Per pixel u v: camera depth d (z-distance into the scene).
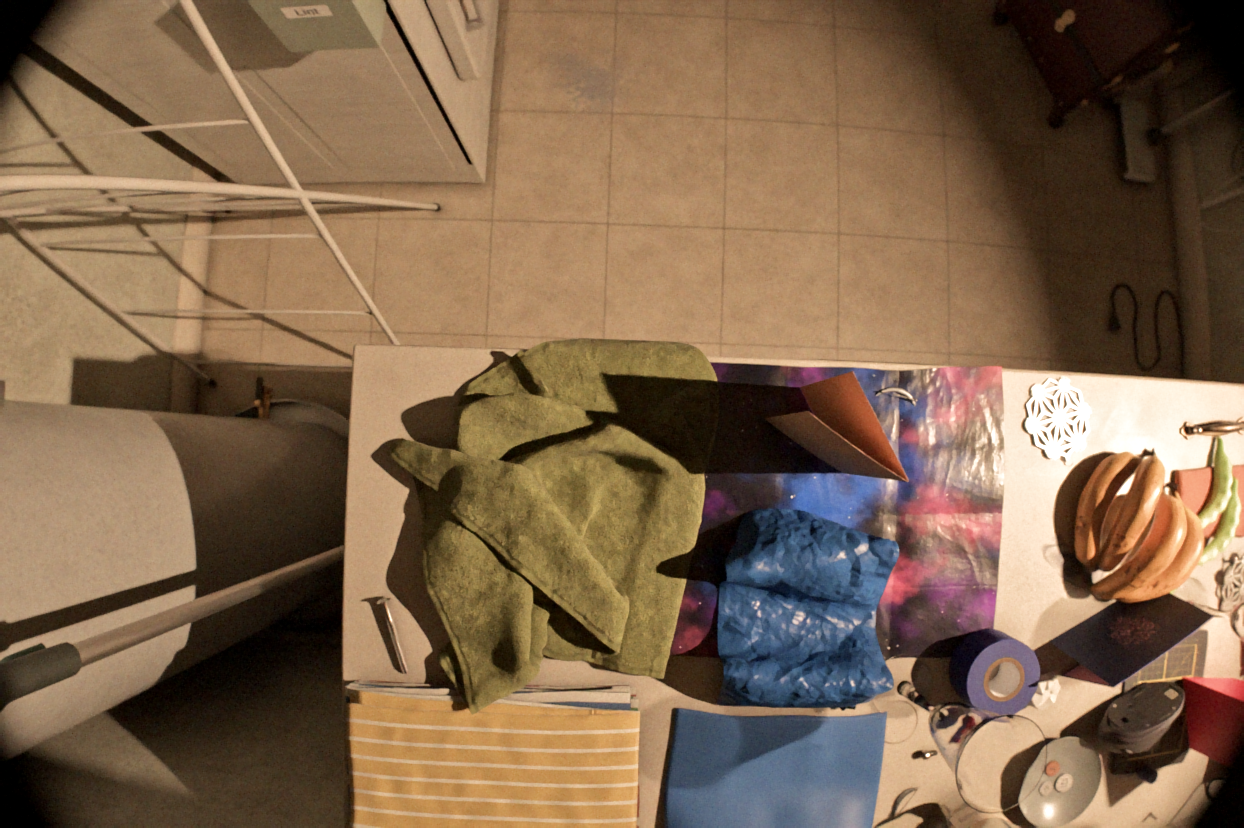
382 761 0.613
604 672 0.650
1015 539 0.655
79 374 1.173
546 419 0.627
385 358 0.662
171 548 0.780
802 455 0.657
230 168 1.454
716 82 1.592
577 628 0.636
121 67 0.976
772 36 1.597
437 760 0.614
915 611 0.650
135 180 0.550
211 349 1.568
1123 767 0.642
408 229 1.578
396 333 1.569
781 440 0.658
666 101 1.590
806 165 1.584
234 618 0.960
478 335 1.568
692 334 1.568
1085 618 0.652
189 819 0.704
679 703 0.649
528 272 1.574
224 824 0.708
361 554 0.655
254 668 1.246
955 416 0.658
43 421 0.681
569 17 1.599
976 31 1.599
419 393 0.661
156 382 1.419
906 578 0.651
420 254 1.576
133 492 0.742
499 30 1.598
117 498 0.709
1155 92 1.595
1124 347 1.567
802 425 0.565
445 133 1.297
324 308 1.571
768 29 1.598
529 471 0.614
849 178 1.583
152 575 0.737
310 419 1.557
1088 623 0.644
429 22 1.038
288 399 1.503
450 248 1.577
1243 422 0.652
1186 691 0.639
